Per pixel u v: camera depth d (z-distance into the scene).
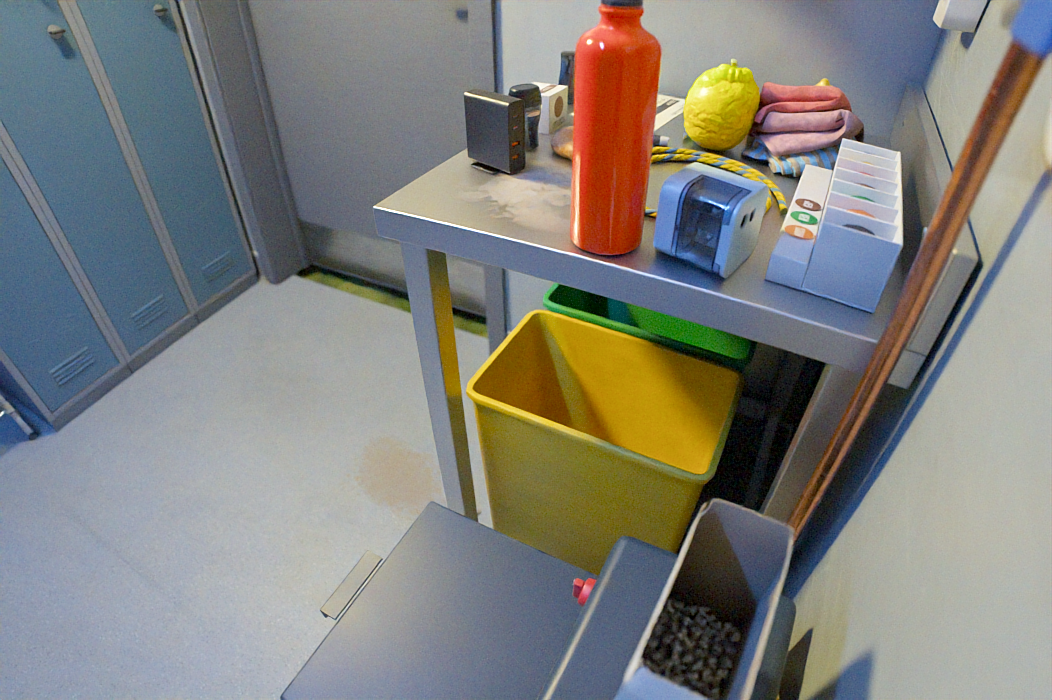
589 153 0.496
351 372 1.705
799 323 0.486
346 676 0.603
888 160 0.592
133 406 1.600
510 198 0.658
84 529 1.269
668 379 0.995
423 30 1.348
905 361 0.454
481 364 1.725
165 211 1.638
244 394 1.637
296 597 1.162
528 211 0.634
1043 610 0.199
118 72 1.359
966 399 0.345
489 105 0.663
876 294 0.476
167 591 1.157
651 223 0.611
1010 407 0.279
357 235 1.946
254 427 1.537
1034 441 0.245
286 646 1.078
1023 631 0.206
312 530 1.291
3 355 1.317
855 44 0.823
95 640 1.062
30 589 1.142
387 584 0.693
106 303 1.550
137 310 1.654
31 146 1.233
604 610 0.523
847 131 0.669
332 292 2.031
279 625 1.112
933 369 0.432
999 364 0.309
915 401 0.456
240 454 1.463
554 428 0.835
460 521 0.764
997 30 0.483
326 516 1.322
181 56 1.502
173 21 1.440
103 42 1.298
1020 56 0.277
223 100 1.607
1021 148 0.358
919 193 0.546
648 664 0.421
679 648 0.427
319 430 1.529
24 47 1.155
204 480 1.395
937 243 0.360
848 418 0.485
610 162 0.493
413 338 1.822
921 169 0.563
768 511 0.653
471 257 0.628
